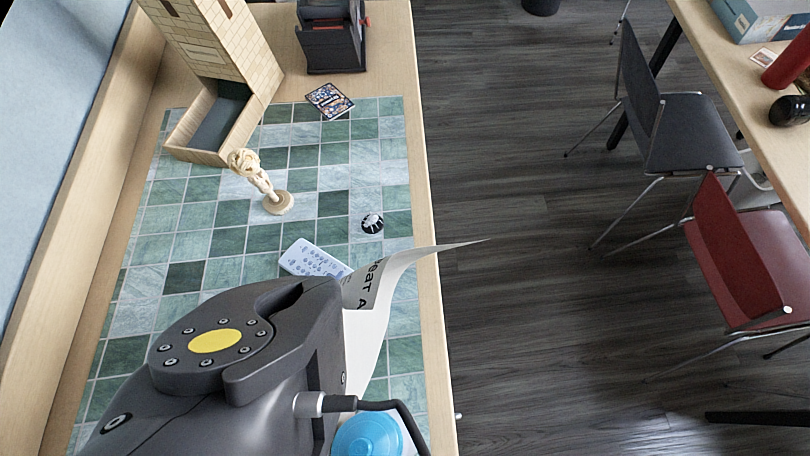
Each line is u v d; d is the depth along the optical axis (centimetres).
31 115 52.0
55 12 56.9
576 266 160.4
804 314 108.0
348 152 68.3
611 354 145.0
